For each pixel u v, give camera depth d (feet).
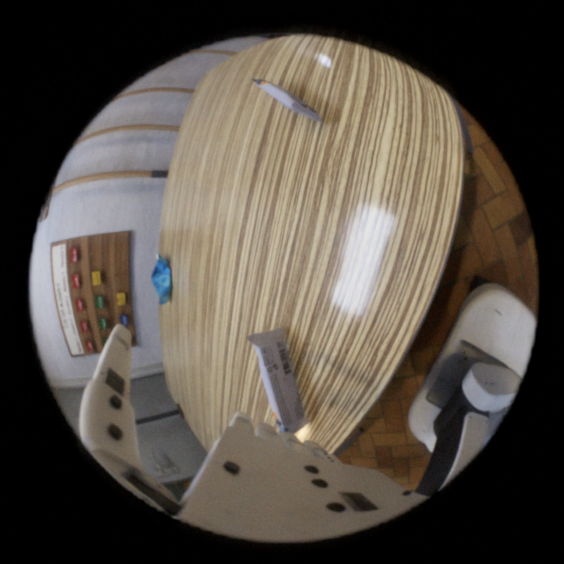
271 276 1.083
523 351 0.769
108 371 0.194
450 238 0.515
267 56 0.880
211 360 1.728
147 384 4.082
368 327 0.754
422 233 0.580
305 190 0.878
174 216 2.056
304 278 0.940
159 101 2.141
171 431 3.143
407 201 0.596
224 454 0.168
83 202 2.152
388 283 0.686
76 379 2.804
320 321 0.905
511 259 1.572
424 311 0.603
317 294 0.902
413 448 2.689
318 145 0.793
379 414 3.250
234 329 1.387
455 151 0.422
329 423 0.917
